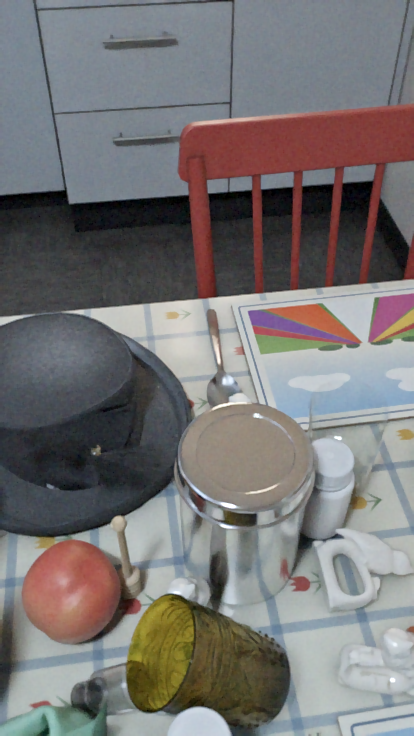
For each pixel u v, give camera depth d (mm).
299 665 567
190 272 2146
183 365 808
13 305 2035
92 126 1975
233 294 2071
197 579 553
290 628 588
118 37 1815
